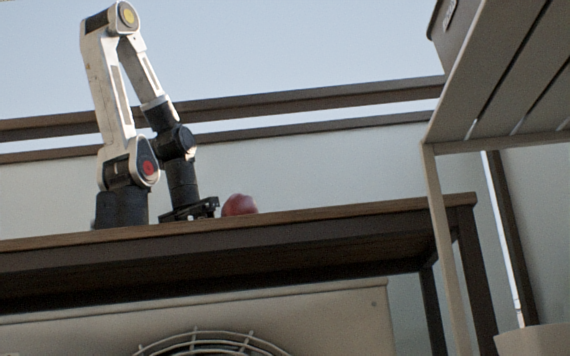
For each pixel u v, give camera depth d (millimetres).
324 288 912
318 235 892
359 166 1347
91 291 1206
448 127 751
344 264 1209
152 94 1127
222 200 1330
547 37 574
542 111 734
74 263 889
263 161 1358
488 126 760
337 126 1372
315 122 1377
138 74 1118
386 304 904
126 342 897
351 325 895
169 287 1204
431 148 790
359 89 1379
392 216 899
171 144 1149
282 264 1160
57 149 1374
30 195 1348
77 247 898
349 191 1327
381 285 914
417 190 1323
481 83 649
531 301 1171
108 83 1015
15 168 1372
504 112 725
